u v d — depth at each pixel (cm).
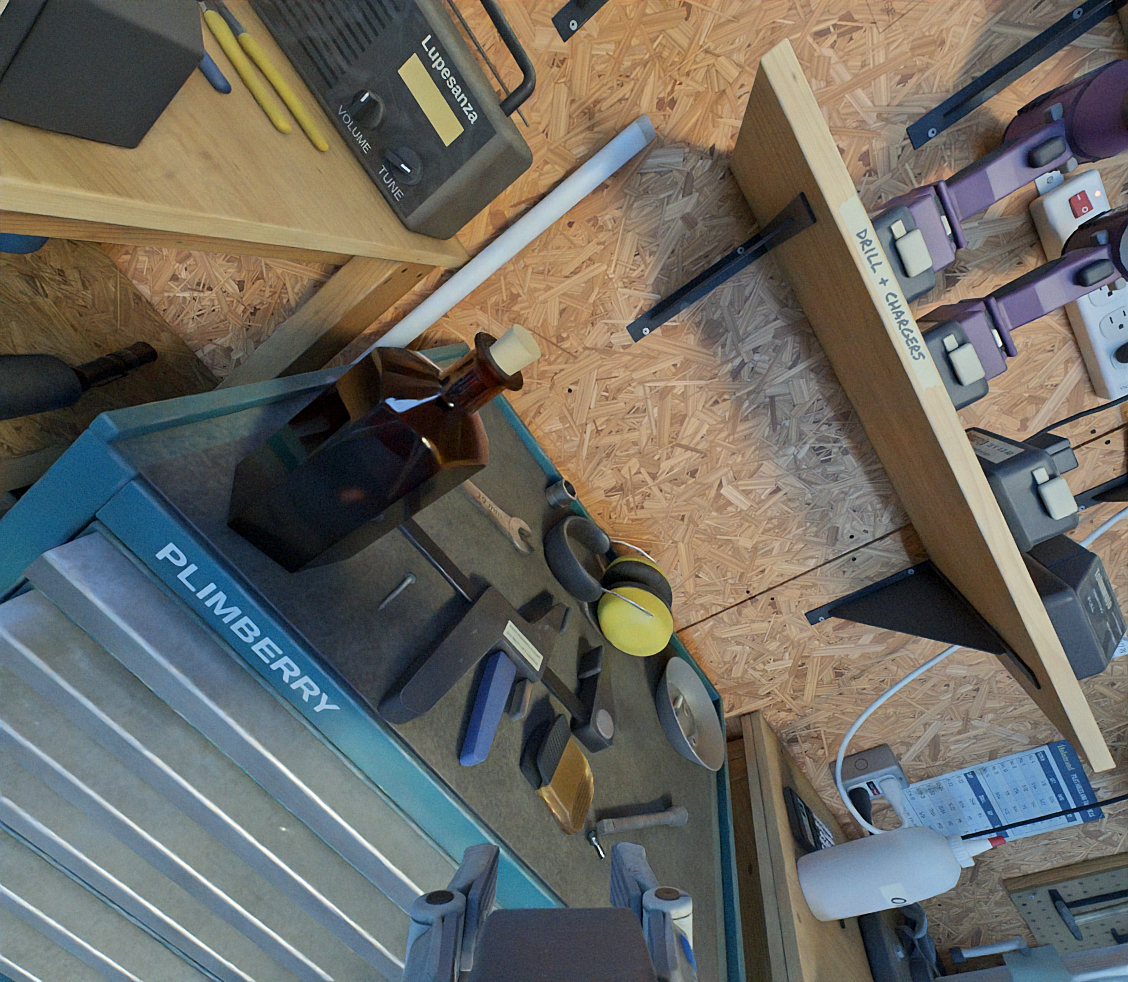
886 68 52.1
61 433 55.0
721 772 68.5
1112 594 50.1
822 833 77.4
